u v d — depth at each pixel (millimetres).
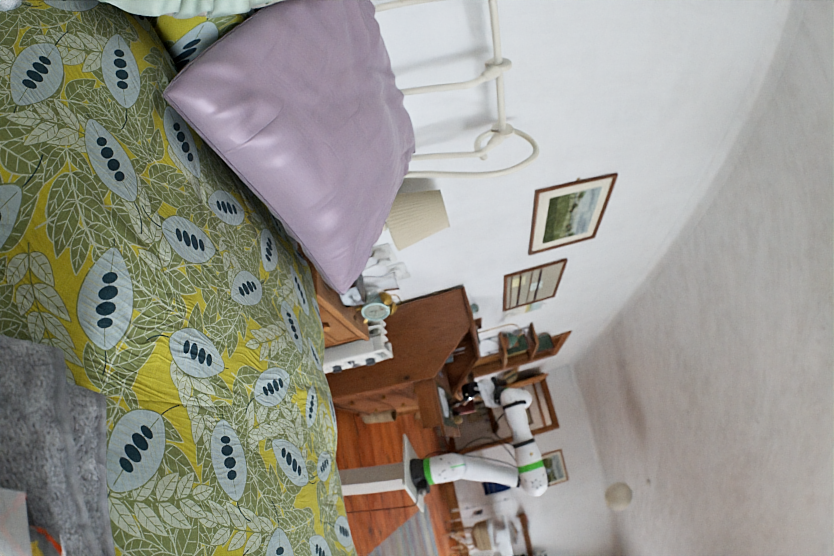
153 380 182
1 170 57
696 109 910
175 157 249
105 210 149
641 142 1073
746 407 1283
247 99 268
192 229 266
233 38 248
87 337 129
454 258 1600
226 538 182
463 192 1202
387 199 588
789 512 731
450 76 771
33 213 87
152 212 206
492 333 2761
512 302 2210
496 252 1627
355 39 393
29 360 64
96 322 138
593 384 4275
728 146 1079
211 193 319
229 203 359
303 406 407
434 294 1896
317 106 353
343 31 357
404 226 989
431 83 782
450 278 1768
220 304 289
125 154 177
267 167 336
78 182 123
